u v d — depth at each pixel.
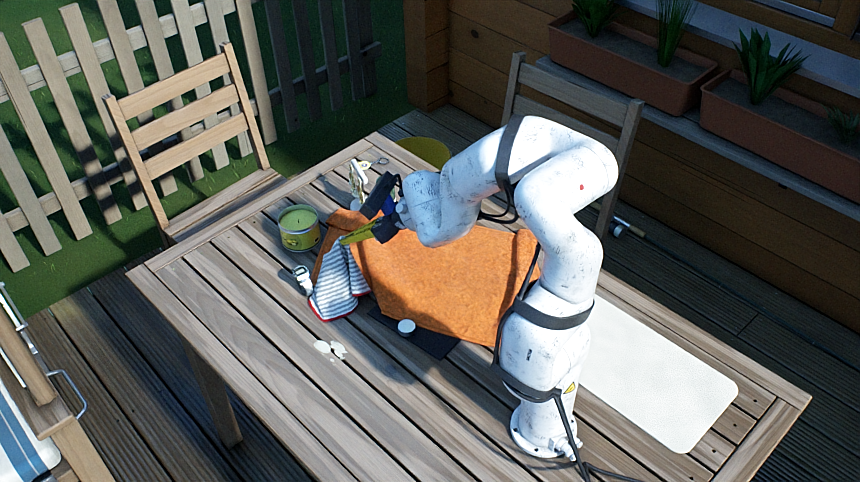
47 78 2.472
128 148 2.133
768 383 1.477
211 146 2.334
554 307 1.087
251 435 2.268
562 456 1.374
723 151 2.260
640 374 1.498
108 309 2.661
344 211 1.876
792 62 2.075
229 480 2.159
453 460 1.393
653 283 2.675
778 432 1.396
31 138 2.536
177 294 1.703
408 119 3.480
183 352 2.508
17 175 2.567
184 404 2.355
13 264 2.724
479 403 1.464
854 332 2.560
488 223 1.847
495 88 3.268
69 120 2.598
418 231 1.341
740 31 2.185
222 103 2.309
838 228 2.351
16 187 2.586
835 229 2.360
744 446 1.377
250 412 2.326
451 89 3.509
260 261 1.774
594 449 1.383
